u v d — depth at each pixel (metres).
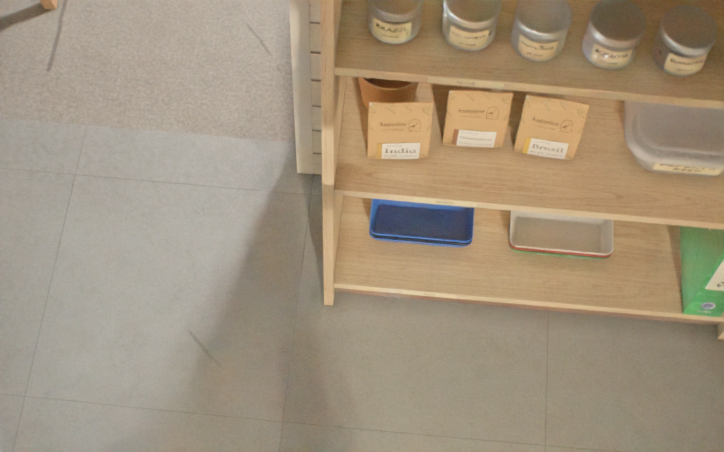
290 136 2.595
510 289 2.325
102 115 2.611
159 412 2.298
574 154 2.009
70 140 2.579
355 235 2.373
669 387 2.342
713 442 2.291
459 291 2.321
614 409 2.319
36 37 2.706
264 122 2.610
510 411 2.314
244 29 2.726
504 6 1.743
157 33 2.716
